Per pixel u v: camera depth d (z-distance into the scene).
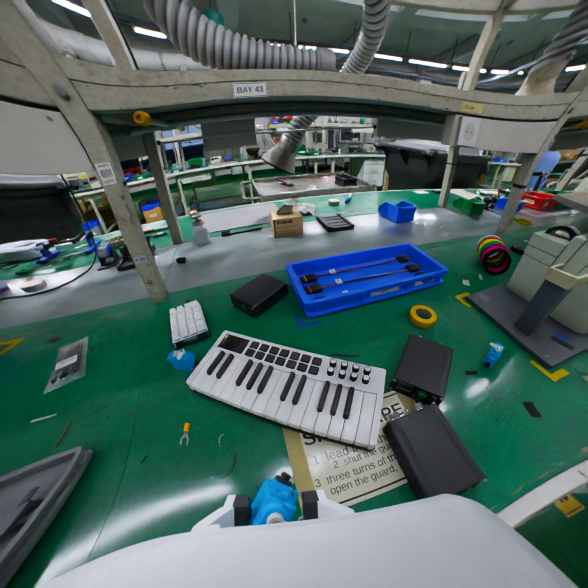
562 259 0.435
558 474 0.262
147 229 1.024
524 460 0.271
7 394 0.369
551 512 0.739
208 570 0.067
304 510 0.114
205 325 0.498
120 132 0.490
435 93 0.489
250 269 0.717
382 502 0.248
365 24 0.587
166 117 0.636
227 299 0.599
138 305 0.584
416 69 5.820
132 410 0.347
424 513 0.086
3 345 0.467
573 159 5.966
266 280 0.597
